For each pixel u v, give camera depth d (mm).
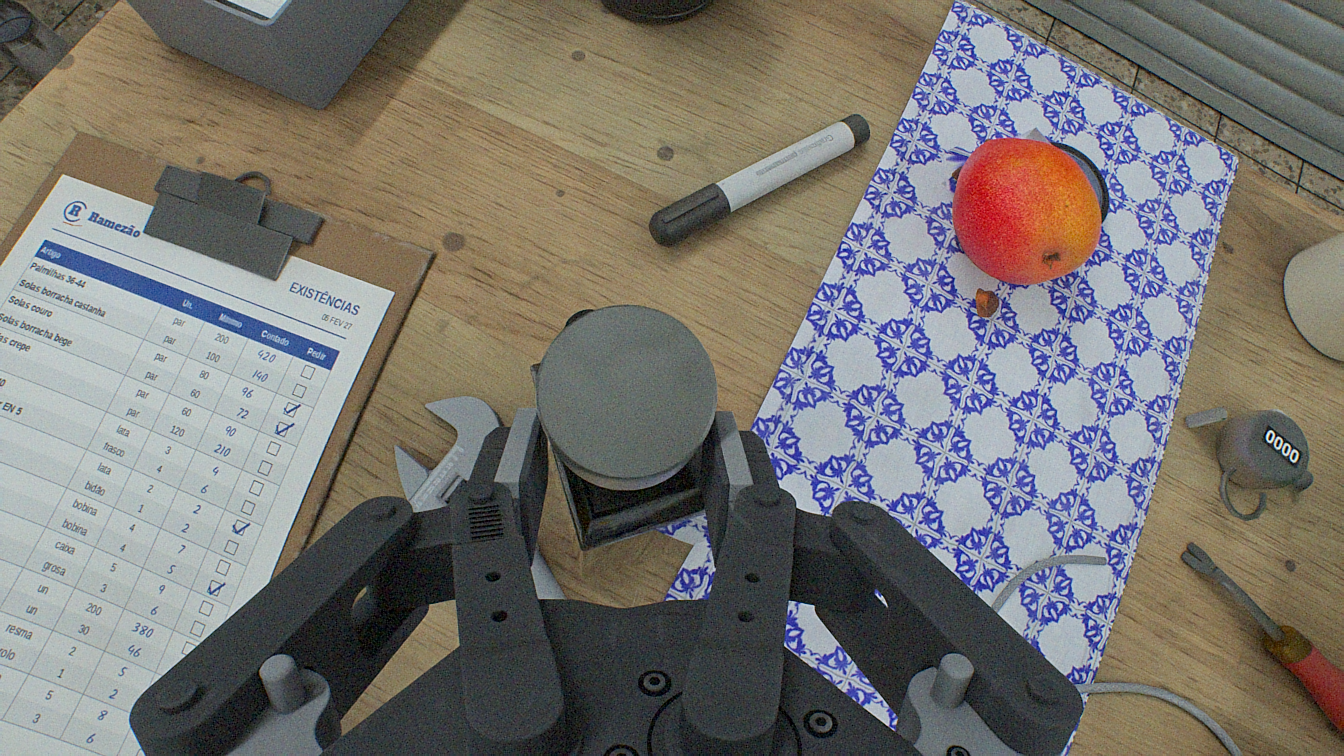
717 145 372
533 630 95
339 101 358
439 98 363
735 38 390
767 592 105
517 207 352
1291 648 319
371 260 335
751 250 359
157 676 280
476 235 347
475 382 330
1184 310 377
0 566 284
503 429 168
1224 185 402
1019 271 324
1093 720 319
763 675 87
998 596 326
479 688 82
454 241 345
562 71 374
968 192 327
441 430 323
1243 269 391
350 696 112
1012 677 96
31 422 299
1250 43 1383
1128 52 1544
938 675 100
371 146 353
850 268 361
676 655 100
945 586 115
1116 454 352
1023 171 310
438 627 303
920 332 356
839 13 402
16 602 281
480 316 337
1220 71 1468
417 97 362
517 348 336
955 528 334
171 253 325
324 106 353
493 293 341
